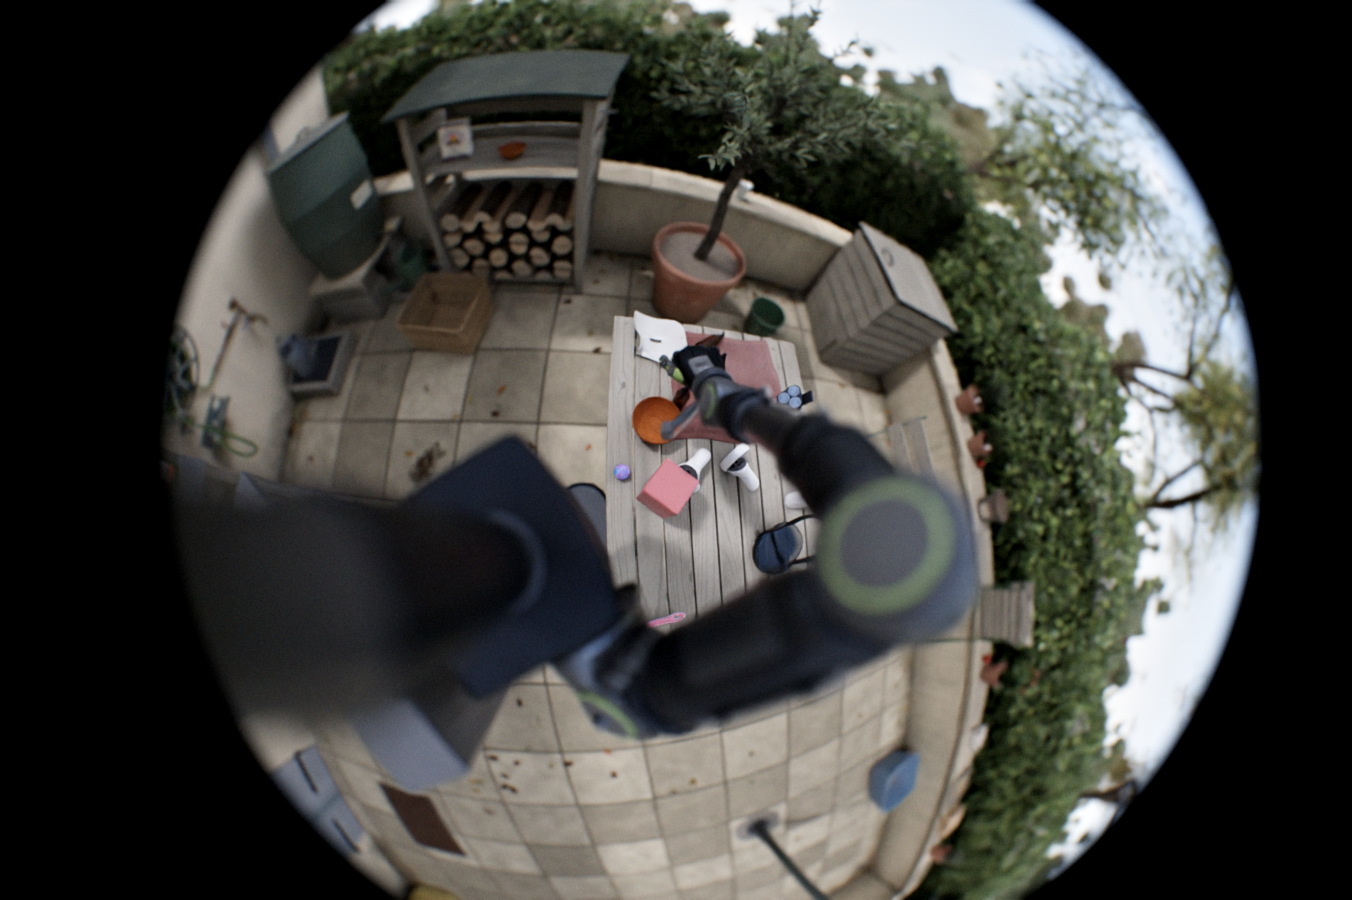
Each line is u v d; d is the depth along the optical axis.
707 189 1.423
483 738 0.134
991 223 1.400
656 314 1.711
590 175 0.995
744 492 0.803
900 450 1.098
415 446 1.078
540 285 1.509
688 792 1.017
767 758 1.204
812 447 0.208
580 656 0.187
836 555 0.142
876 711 1.495
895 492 0.137
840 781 1.257
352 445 0.922
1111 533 0.794
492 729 0.842
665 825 0.892
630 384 0.775
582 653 0.188
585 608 0.184
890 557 0.120
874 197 1.716
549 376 1.406
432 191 0.743
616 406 0.748
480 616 0.080
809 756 1.270
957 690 1.295
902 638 0.108
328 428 0.862
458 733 0.115
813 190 1.611
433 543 0.064
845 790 1.240
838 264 1.785
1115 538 0.756
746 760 1.170
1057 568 1.166
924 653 1.644
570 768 0.897
